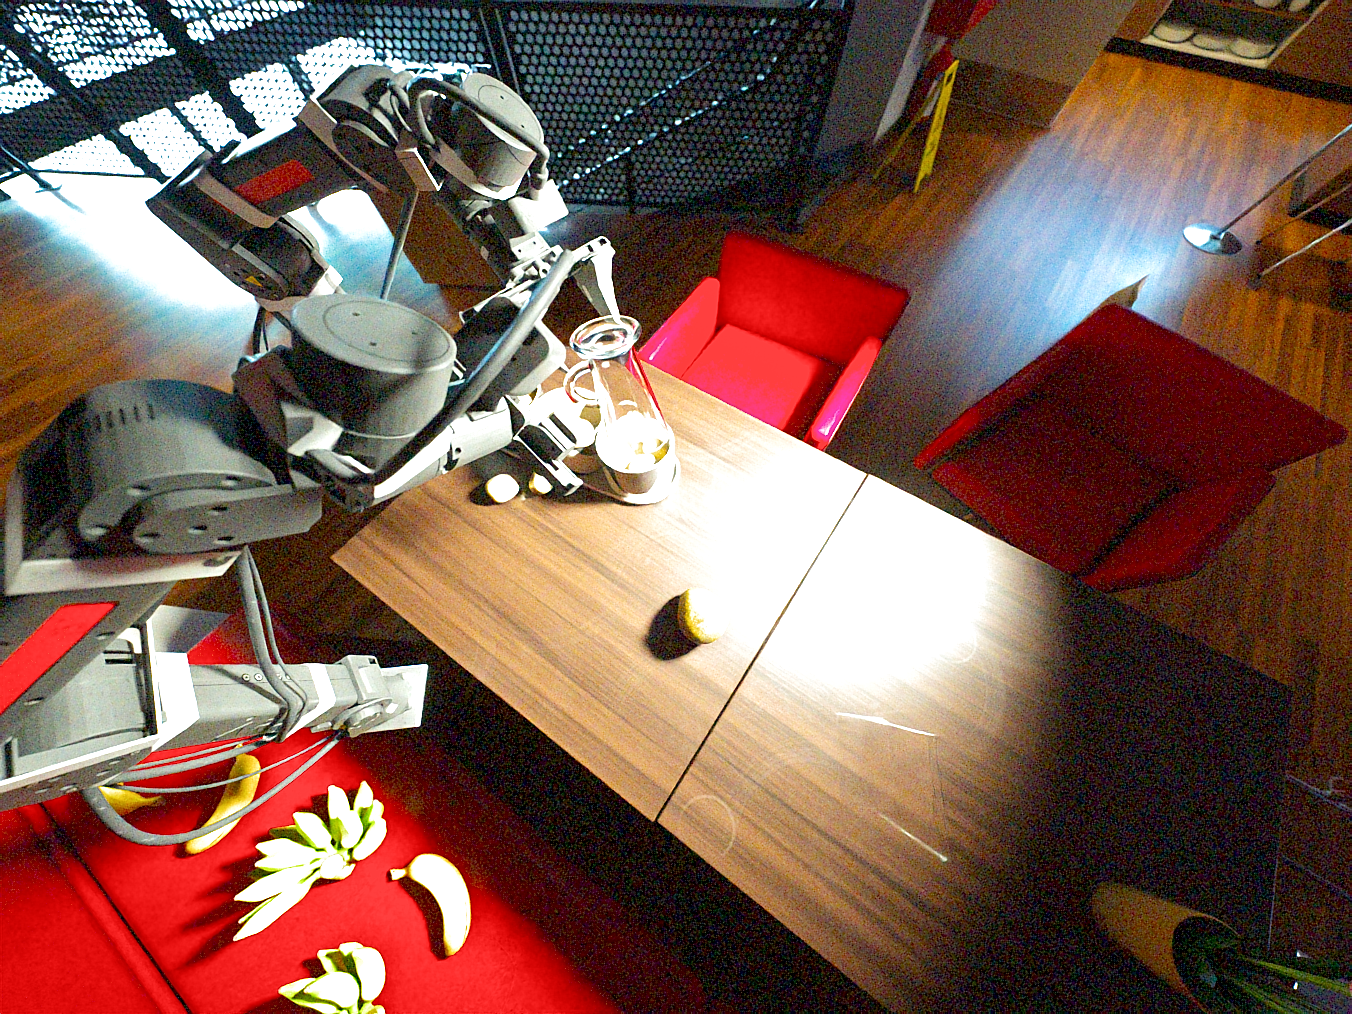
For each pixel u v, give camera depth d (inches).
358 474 8.16
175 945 29.41
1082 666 25.14
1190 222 108.69
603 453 28.06
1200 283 98.72
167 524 6.86
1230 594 67.28
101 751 10.26
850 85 112.59
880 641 25.78
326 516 73.40
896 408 83.24
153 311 95.28
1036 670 25.05
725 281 45.02
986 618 26.36
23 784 9.55
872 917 20.30
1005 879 20.90
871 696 24.46
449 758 36.80
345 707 18.70
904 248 104.38
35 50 87.73
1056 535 36.66
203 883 30.81
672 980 29.20
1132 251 103.75
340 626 65.37
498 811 34.25
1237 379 33.23
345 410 7.59
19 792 9.75
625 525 29.10
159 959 29.16
